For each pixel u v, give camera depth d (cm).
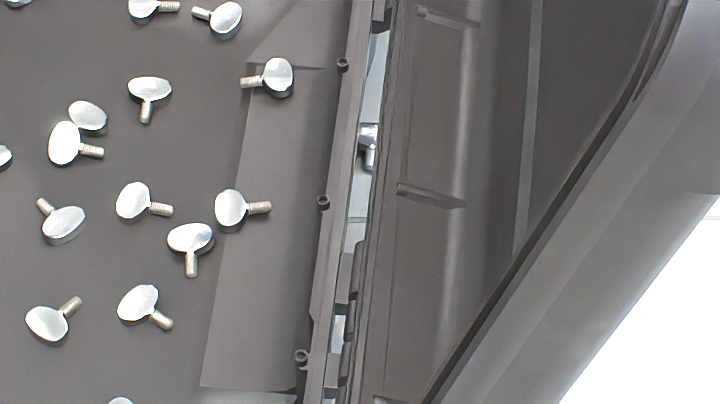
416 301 74.7
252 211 89.2
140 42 97.6
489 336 53.6
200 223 88.9
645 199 50.1
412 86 81.4
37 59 96.9
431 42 83.3
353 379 72.1
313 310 77.7
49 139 92.0
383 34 98.5
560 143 70.0
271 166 91.6
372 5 87.6
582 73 69.5
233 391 83.5
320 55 97.0
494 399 59.4
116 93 95.4
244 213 88.9
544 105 73.8
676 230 51.4
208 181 91.8
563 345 56.4
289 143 92.5
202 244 88.2
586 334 56.0
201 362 84.5
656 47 44.6
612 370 85.3
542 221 50.9
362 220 90.7
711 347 86.0
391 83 81.7
